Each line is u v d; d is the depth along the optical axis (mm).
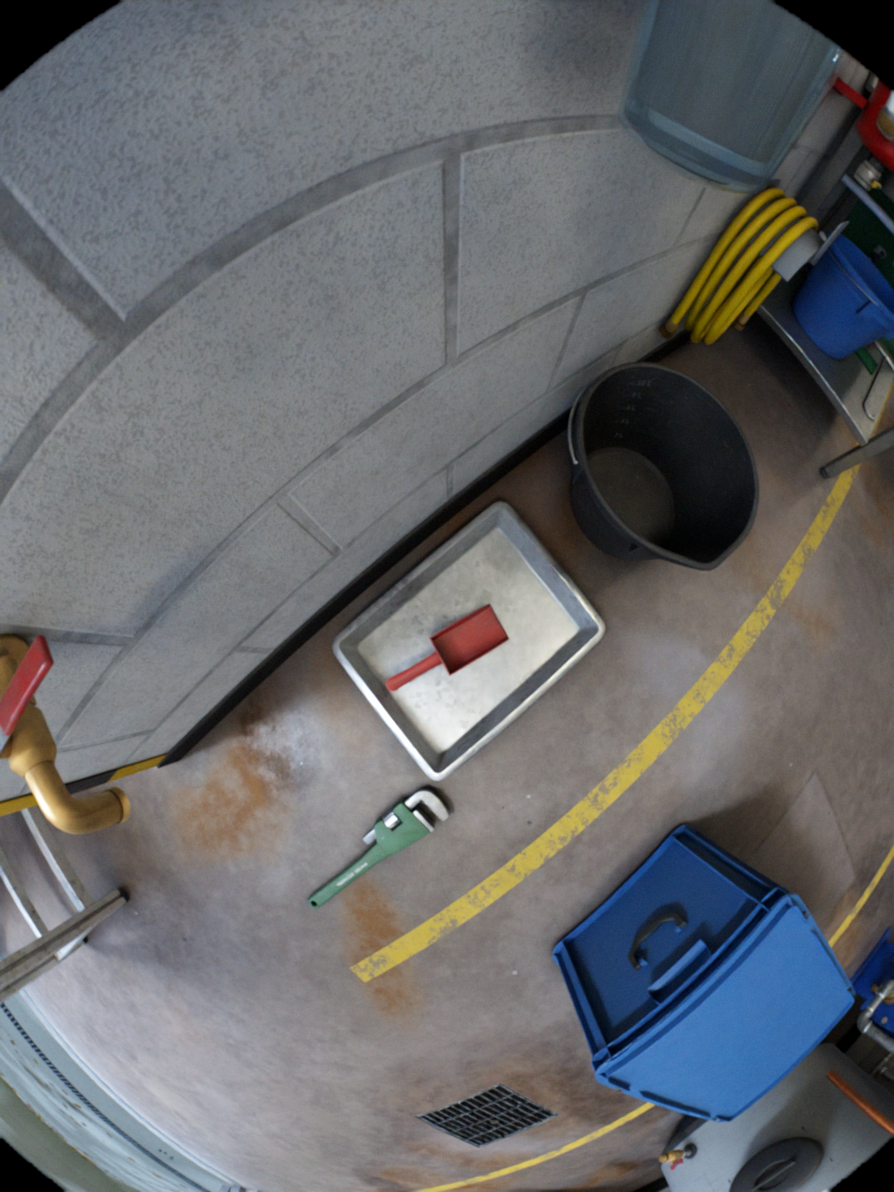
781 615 702
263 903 645
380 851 640
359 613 707
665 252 347
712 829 655
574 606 671
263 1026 603
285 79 59
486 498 729
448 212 173
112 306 101
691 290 467
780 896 357
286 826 664
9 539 132
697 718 681
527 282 279
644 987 412
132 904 635
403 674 656
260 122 73
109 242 77
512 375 420
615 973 477
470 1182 501
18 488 120
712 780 667
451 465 533
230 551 324
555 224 226
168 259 103
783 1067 285
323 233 143
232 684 602
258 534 338
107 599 236
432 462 482
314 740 683
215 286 131
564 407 647
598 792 669
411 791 673
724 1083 294
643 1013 370
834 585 708
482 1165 522
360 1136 547
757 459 741
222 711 648
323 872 655
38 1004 546
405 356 276
